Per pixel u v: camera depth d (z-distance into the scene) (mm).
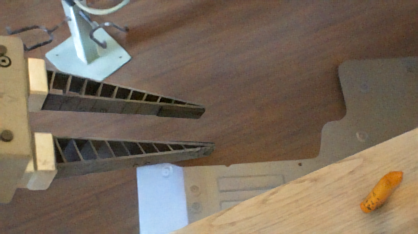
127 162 345
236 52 1894
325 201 858
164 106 377
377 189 786
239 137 1749
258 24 1948
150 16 1957
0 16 1946
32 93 332
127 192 1661
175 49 1895
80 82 360
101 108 363
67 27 1930
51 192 1657
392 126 1731
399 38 1931
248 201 856
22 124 297
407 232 838
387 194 788
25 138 294
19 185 315
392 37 1932
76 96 347
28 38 1906
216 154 1721
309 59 1885
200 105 391
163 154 355
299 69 1867
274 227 838
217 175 1616
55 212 1630
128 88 369
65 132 1747
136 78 1841
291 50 1901
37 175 308
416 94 1790
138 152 351
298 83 1842
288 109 1797
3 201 325
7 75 309
